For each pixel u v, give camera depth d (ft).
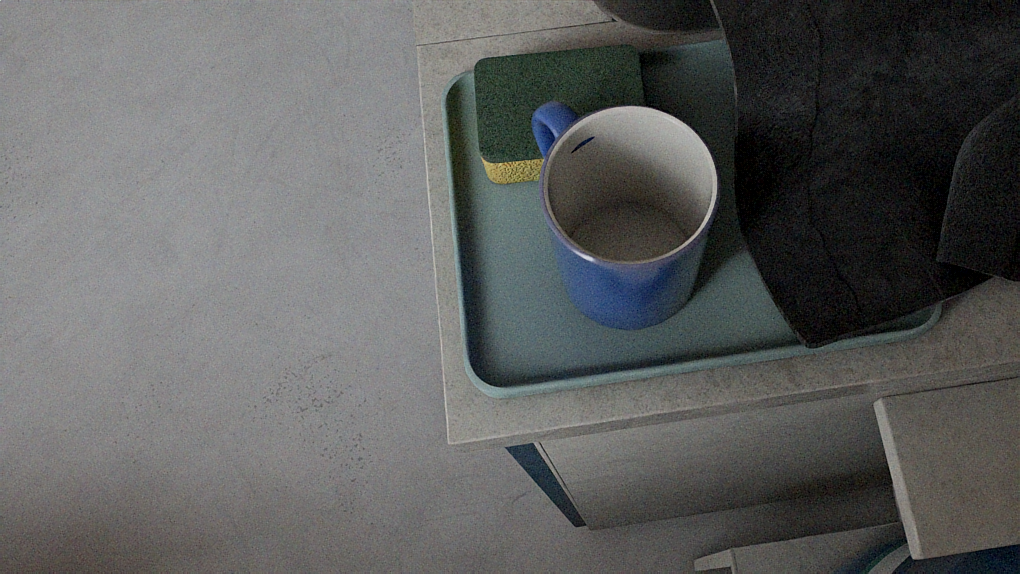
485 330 1.390
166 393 4.382
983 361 1.401
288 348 4.467
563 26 1.611
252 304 4.546
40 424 4.323
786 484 3.272
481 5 1.625
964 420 1.602
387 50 5.082
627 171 1.333
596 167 1.294
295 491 4.224
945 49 1.248
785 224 1.392
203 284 4.581
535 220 1.456
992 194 1.319
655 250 1.415
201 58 5.052
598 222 1.431
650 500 3.038
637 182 1.366
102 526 4.160
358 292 4.574
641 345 1.384
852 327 1.357
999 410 1.609
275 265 4.621
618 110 1.168
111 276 4.592
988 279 1.430
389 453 4.291
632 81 1.426
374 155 4.848
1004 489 1.560
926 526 1.537
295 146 4.863
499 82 1.423
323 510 4.195
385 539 4.152
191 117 4.920
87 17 5.142
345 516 4.187
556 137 1.203
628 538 4.165
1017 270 1.413
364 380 4.414
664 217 1.435
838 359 1.400
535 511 4.203
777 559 2.717
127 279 4.587
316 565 4.110
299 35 5.112
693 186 1.260
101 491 4.216
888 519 4.206
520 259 1.432
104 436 4.306
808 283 1.407
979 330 1.419
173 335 4.485
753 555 2.720
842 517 4.207
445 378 1.383
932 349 1.407
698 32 1.608
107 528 4.158
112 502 4.199
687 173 1.253
